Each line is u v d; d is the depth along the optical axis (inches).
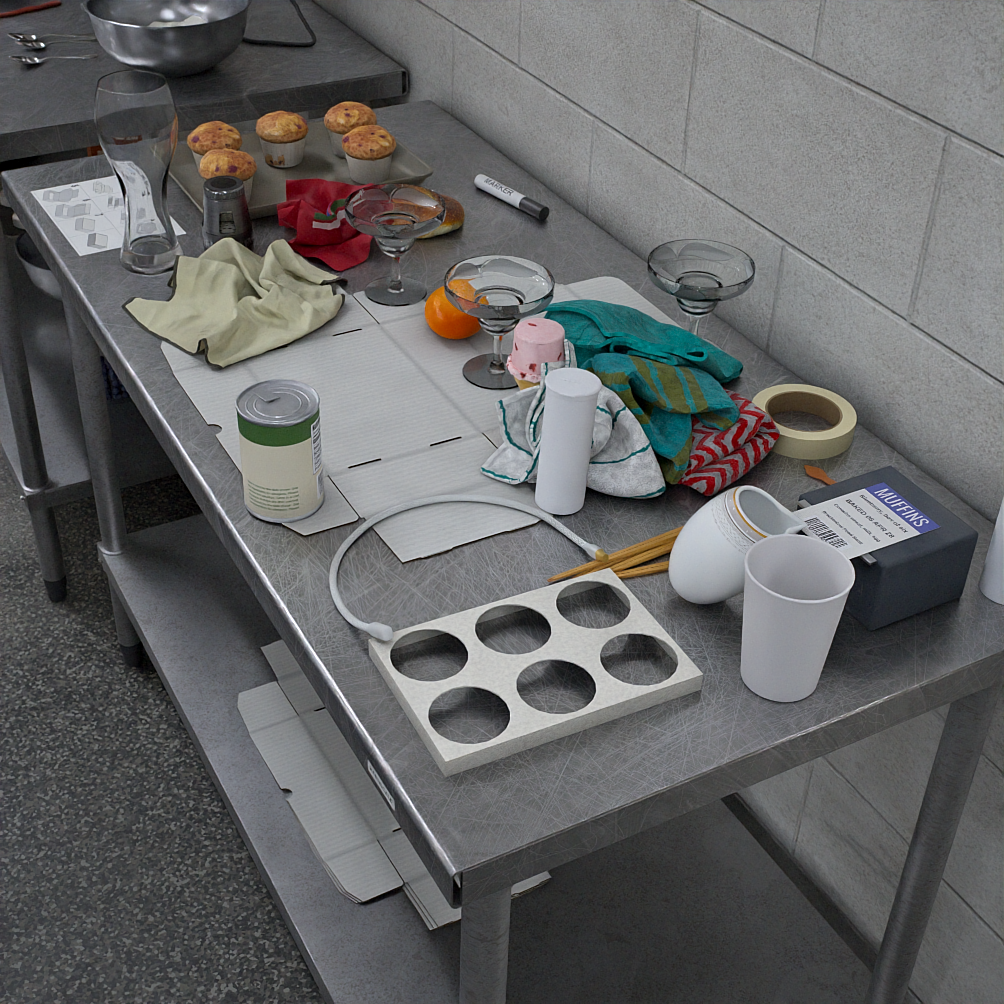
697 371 60.25
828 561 47.40
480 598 51.81
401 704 47.18
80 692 97.36
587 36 74.13
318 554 53.59
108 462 89.71
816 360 64.49
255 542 54.06
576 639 49.12
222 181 71.50
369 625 48.92
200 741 80.49
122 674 98.88
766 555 47.70
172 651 86.34
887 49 55.67
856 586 50.80
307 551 53.72
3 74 90.95
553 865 44.11
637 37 70.22
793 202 63.04
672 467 56.82
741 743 46.38
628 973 69.06
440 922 70.85
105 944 81.28
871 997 66.75
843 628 51.04
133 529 111.89
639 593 52.28
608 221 77.02
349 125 80.96
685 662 48.34
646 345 60.58
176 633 87.63
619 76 72.49
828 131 59.86
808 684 47.63
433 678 48.41
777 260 65.09
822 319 63.38
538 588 52.35
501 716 47.06
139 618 88.64
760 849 75.38
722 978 68.98
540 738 45.90
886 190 57.74
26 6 101.64
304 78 91.83
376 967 68.95
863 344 61.40
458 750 44.82
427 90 92.31
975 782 62.39
